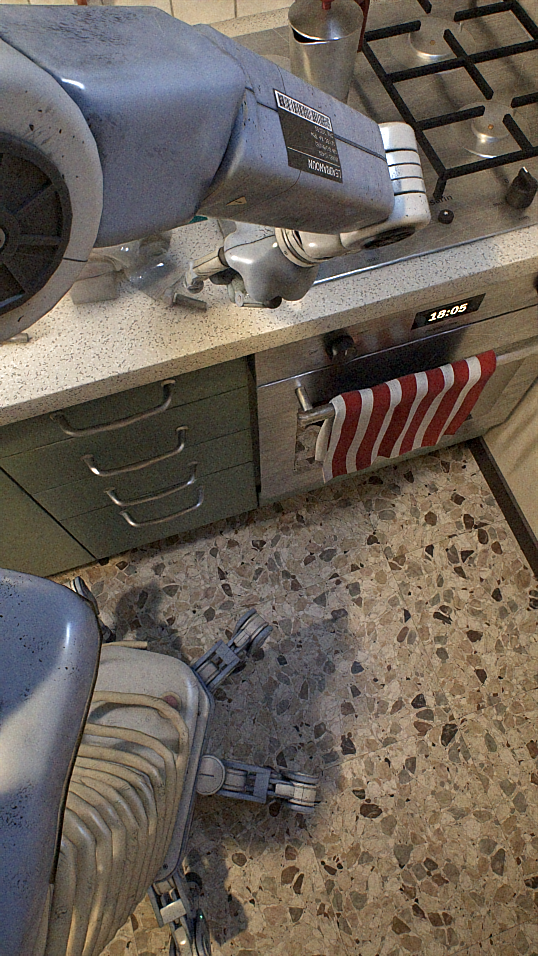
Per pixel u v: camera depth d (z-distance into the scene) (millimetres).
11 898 398
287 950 1230
